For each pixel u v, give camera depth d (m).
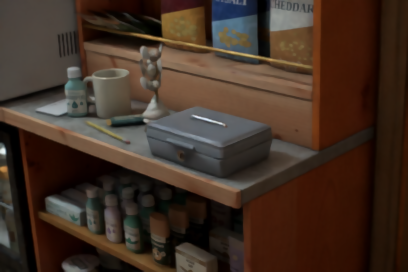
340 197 1.501
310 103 1.393
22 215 1.872
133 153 1.431
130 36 1.828
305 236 1.437
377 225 1.588
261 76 1.480
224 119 1.399
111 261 1.938
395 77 1.462
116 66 1.773
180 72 1.621
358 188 1.547
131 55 1.716
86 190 1.695
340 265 1.564
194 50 1.683
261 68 1.538
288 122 1.444
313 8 1.323
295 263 1.432
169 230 1.546
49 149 1.831
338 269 1.562
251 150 1.337
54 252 1.912
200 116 1.396
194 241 1.647
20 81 1.783
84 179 1.933
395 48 1.441
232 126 1.361
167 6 1.690
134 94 1.755
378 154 1.539
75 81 1.628
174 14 1.676
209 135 1.320
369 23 1.440
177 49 1.721
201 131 1.341
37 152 1.806
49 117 1.659
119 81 1.603
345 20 1.376
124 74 1.659
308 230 1.440
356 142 1.498
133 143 1.485
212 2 1.605
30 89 1.809
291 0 1.445
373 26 1.453
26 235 1.895
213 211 1.699
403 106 1.471
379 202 1.568
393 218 1.559
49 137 1.618
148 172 1.404
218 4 1.584
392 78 1.464
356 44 1.421
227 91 1.537
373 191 1.576
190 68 1.590
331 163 1.448
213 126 1.364
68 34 1.855
